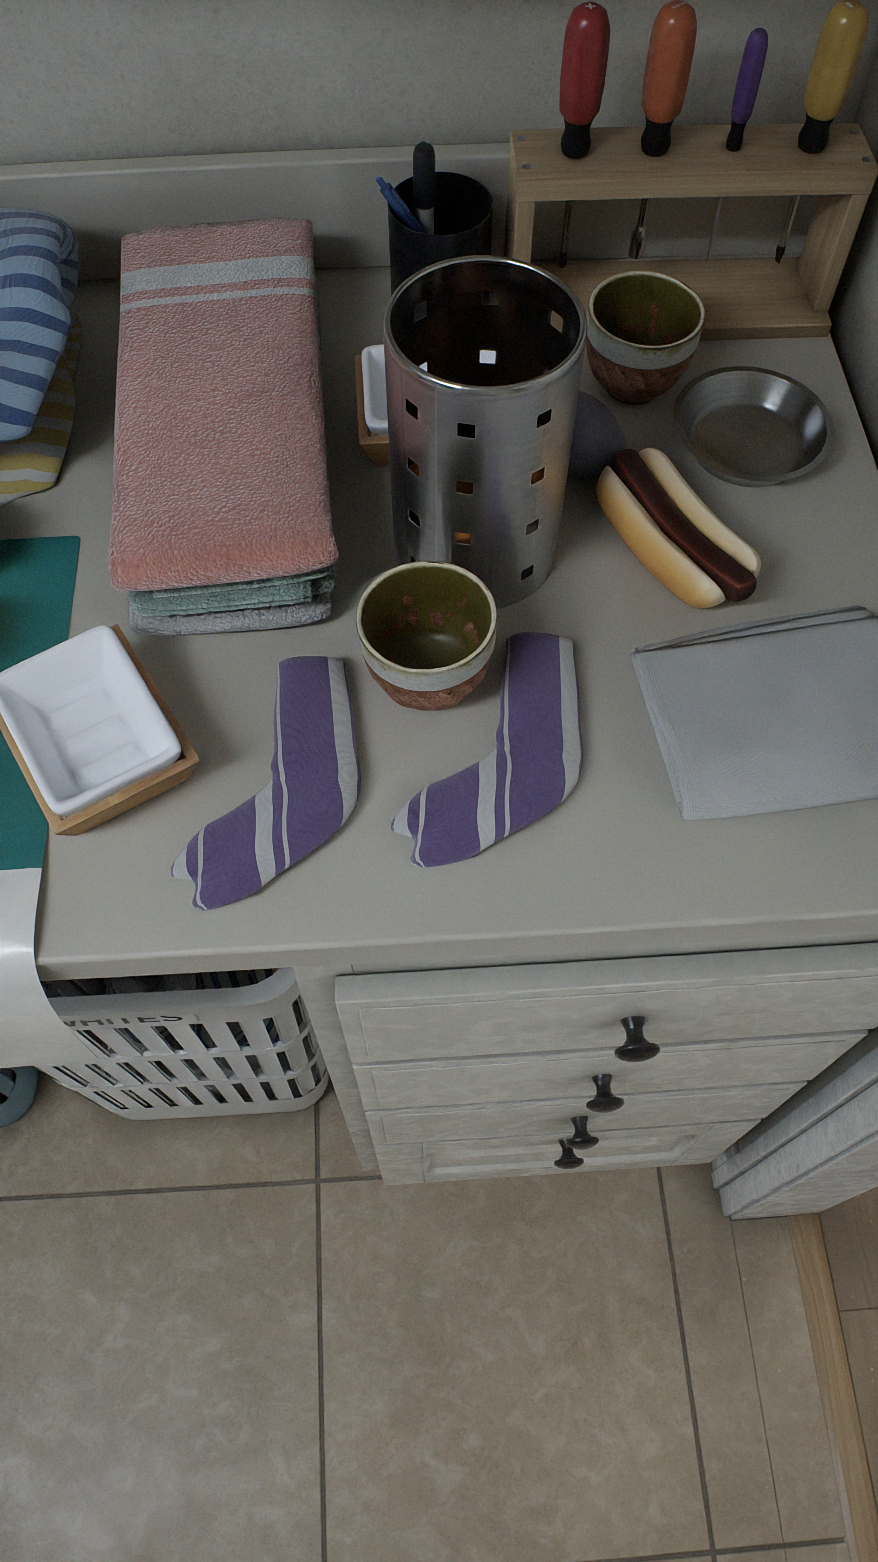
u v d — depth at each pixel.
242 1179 1.478
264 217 0.917
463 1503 1.301
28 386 0.775
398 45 0.820
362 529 0.824
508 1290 1.414
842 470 0.855
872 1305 1.405
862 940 0.734
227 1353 1.377
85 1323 1.392
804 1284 1.415
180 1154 1.492
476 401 0.620
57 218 0.832
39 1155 1.490
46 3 0.776
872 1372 1.368
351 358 0.912
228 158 0.879
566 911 0.681
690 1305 1.405
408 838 0.704
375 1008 0.726
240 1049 1.172
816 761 0.703
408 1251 1.436
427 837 0.695
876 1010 0.809
